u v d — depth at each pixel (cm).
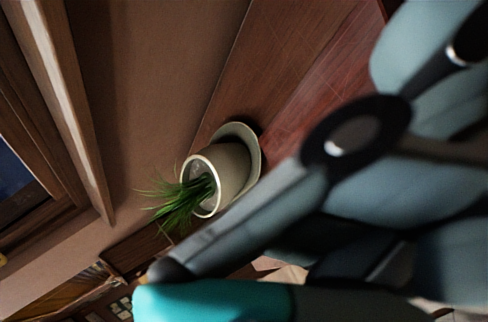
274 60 18.7
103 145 24.2
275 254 6.7
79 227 42.9
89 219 42.4
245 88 22.1
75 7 12.4
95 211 41.9
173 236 69.4
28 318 130.1
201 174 30.2
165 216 71.3
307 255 6.2
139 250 71.1
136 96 20.4
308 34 16.1
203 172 29.7
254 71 20.4
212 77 23.5
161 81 20.4
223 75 22.8
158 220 66.9
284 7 16.0
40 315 146.9
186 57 19.4
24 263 44.7
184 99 24.3
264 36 18.0
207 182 29.3
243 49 19.8
